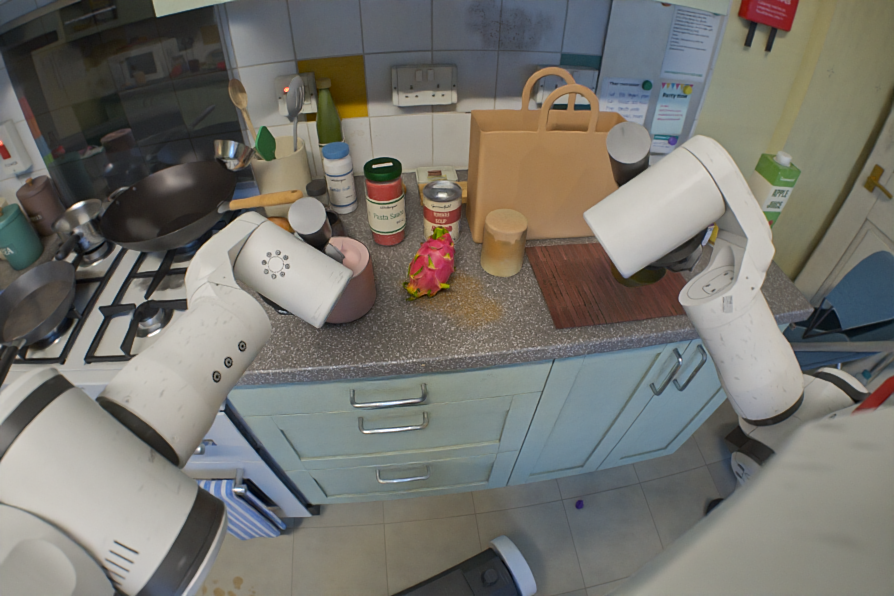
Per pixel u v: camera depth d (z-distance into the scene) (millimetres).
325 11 755
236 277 365
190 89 816
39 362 607
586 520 1247
